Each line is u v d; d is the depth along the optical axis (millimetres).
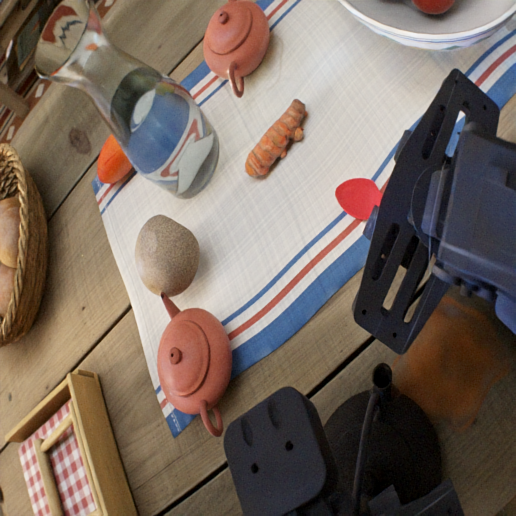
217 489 490
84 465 497
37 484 565
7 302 631
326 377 472
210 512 488
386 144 491
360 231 484
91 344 604
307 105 540
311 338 484
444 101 278
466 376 411
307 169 524
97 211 646
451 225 177
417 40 413
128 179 631
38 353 645
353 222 489
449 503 225
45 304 657
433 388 422
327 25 552
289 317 497
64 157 705
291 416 221
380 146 493
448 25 463
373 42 522
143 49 679
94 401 551
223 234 551
